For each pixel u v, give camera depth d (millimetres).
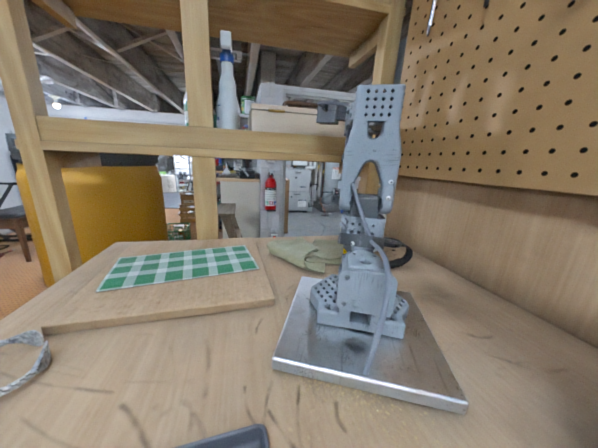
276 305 292
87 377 188
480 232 365
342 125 583
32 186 455
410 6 1278
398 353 206
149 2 506
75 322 233
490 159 324
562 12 250
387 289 178
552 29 258
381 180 267
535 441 157
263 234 2301
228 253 407
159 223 2125
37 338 212
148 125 471
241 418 163
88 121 448
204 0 435
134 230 1881
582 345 246
